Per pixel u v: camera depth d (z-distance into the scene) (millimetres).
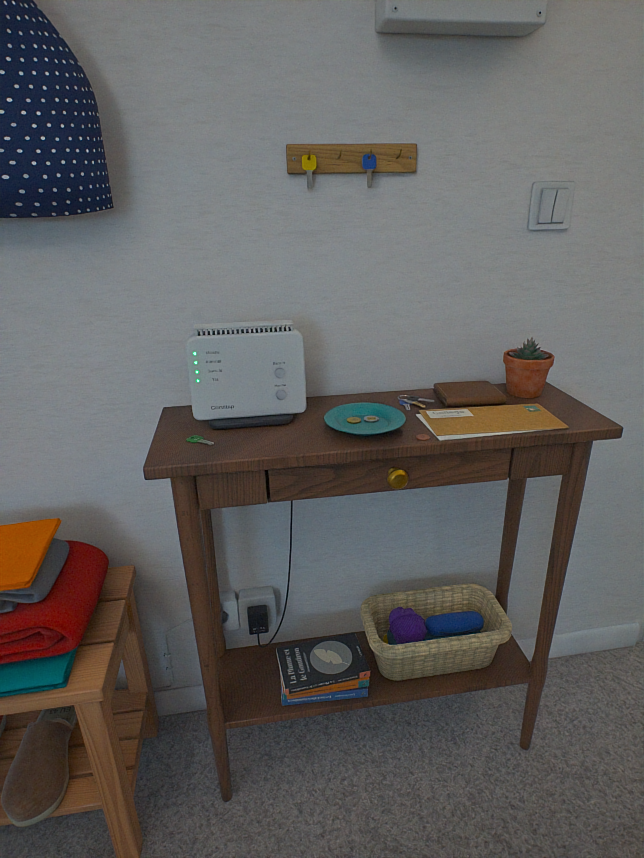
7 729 1121
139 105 831
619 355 1135
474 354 1081
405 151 905
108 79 812
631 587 1407
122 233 895
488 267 1017
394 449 829
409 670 1104
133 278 925
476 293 1033
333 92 866
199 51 817
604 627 1448
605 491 1270
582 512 1284
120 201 877
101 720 869
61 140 749
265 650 1201
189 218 903
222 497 842
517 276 1033
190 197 891
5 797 939
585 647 1450
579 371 1135
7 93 713
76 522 1083
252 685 1116
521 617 1385
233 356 866
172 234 908
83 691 832
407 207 952
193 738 1246
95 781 920
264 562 1193
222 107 849
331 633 1304
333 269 973
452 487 1196
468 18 796
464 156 935
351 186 924
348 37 840
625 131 962
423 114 899
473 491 1210
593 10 880
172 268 929
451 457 879
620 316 1101
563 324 1087
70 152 759
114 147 847
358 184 925
